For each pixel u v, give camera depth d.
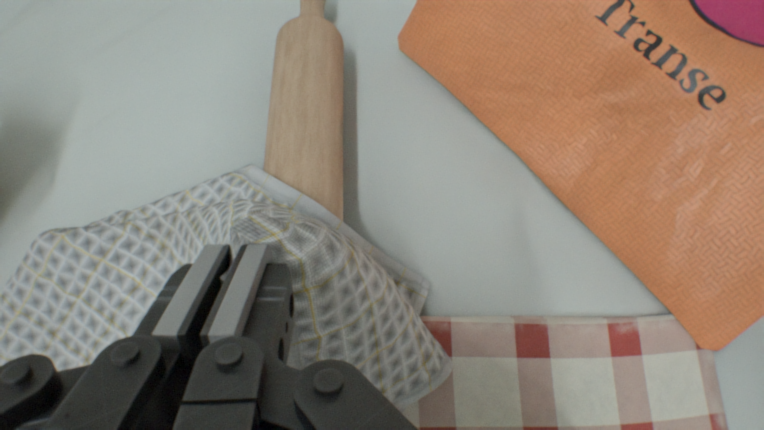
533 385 0.211
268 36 0.298
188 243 0.202
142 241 0.214
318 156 0.215
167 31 0.297
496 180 0.259
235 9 0.308
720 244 0.207
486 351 0.216
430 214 0.249
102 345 0.203
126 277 0.210
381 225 0.245
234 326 0.085
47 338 0.202
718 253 0.207
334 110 0.234
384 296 0.162
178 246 0.209
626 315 0.230
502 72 0.249
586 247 0.245
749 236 0.200
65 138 0.260
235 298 0.093
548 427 0.204
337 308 0.140
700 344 0.218
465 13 0.246
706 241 0.210
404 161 0.262
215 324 0.086
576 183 0.242
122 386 0.070
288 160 0.211
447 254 0.240
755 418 0.209
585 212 0.242
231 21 0.303
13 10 0.305
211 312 0.089
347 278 0.141
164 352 0.084
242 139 0.264
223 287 0.096
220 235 0.165
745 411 0.211
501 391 0.209
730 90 0.197
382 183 0.255
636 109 0.218
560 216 0.252
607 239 0.239
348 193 0.252
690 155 0.209
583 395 0.210
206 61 0.287
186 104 0.273
